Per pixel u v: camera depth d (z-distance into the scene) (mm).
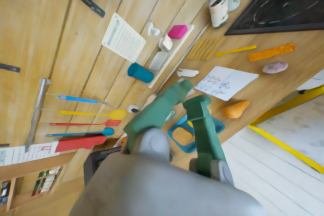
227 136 410
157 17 417
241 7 487
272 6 403
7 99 336
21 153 493
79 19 304
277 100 339
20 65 301
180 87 96
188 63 629
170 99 74
